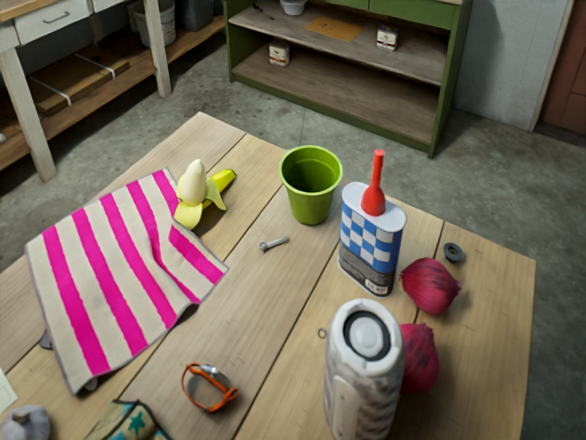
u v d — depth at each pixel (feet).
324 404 1.607
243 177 2.864
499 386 1.781
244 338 1.966
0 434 1.614
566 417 3.740
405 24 7.777
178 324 2.022
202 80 8.809
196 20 9.133
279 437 1.640
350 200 2.064
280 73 8.432
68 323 1.987
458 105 7.854
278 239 2.408
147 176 2.868
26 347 1.928
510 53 6.981
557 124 7.329
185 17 9.179
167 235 2.457
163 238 2.440
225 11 8.024
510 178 6.345
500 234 5.493
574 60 6.803
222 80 8.805
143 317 2.047
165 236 2.452
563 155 6.756
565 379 4.029
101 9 6.461
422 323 1.857
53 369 1.849
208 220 2.555
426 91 7.833
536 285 4.881
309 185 2.702
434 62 6.647
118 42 8.877
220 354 1.906
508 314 2.047
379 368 1.341
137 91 8.463
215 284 2.195
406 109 7.363
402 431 1.652
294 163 2.623
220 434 1.649
